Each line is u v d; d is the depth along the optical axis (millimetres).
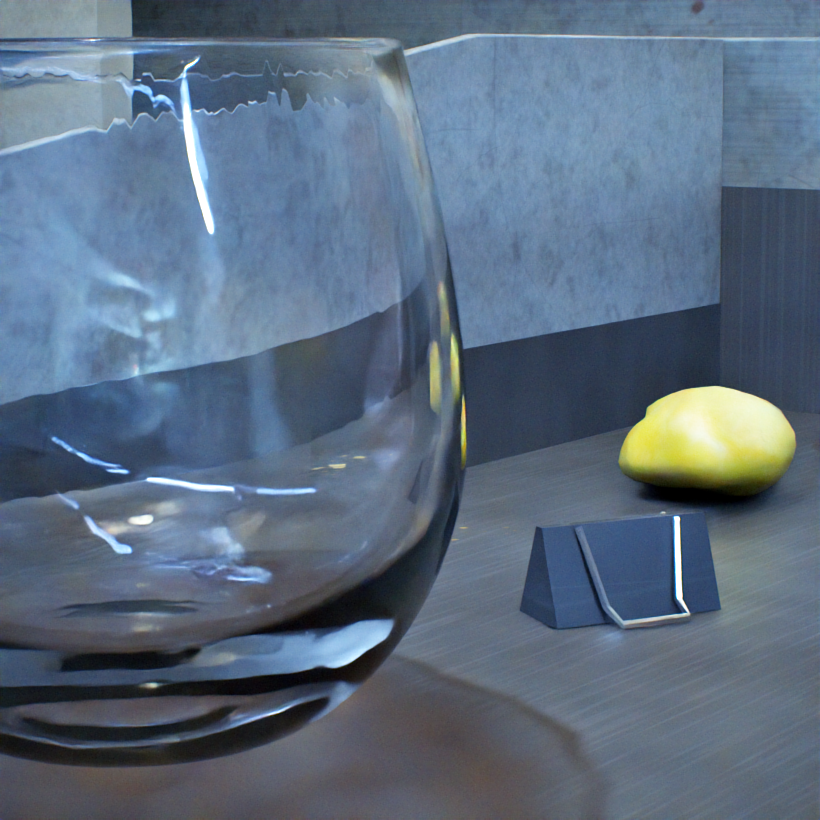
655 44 577
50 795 288
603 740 313
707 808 284
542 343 546
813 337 600
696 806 285
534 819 281
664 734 316
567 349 555
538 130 537
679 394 484
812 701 332
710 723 321
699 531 389
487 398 529
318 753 308
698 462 465
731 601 394
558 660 356
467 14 784
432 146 504
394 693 335
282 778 295
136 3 878
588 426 566
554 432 554
